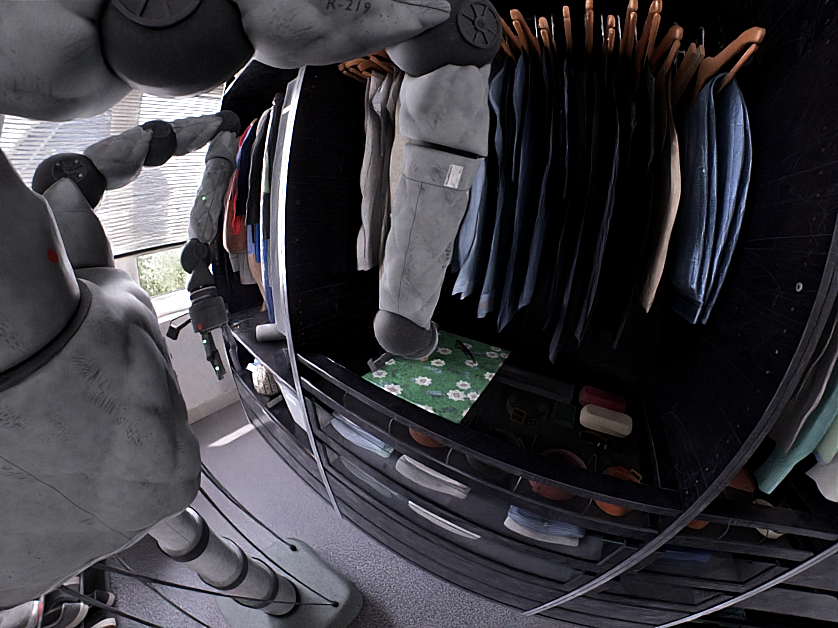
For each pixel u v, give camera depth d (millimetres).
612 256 495
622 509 337
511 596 548
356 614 523
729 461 186
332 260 687
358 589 653
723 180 258
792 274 131
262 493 979
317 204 584
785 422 159
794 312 126
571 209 706
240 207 775
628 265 475
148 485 113
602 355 773
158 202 765
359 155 641
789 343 130
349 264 749
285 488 1061
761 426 153
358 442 686
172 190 819
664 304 625
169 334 315
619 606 336
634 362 718
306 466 954
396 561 822
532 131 425
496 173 558
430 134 176
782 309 150
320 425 735
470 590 667
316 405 723
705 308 359
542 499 413
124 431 100
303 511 966
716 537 210
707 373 336
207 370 1338
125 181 183
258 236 839
